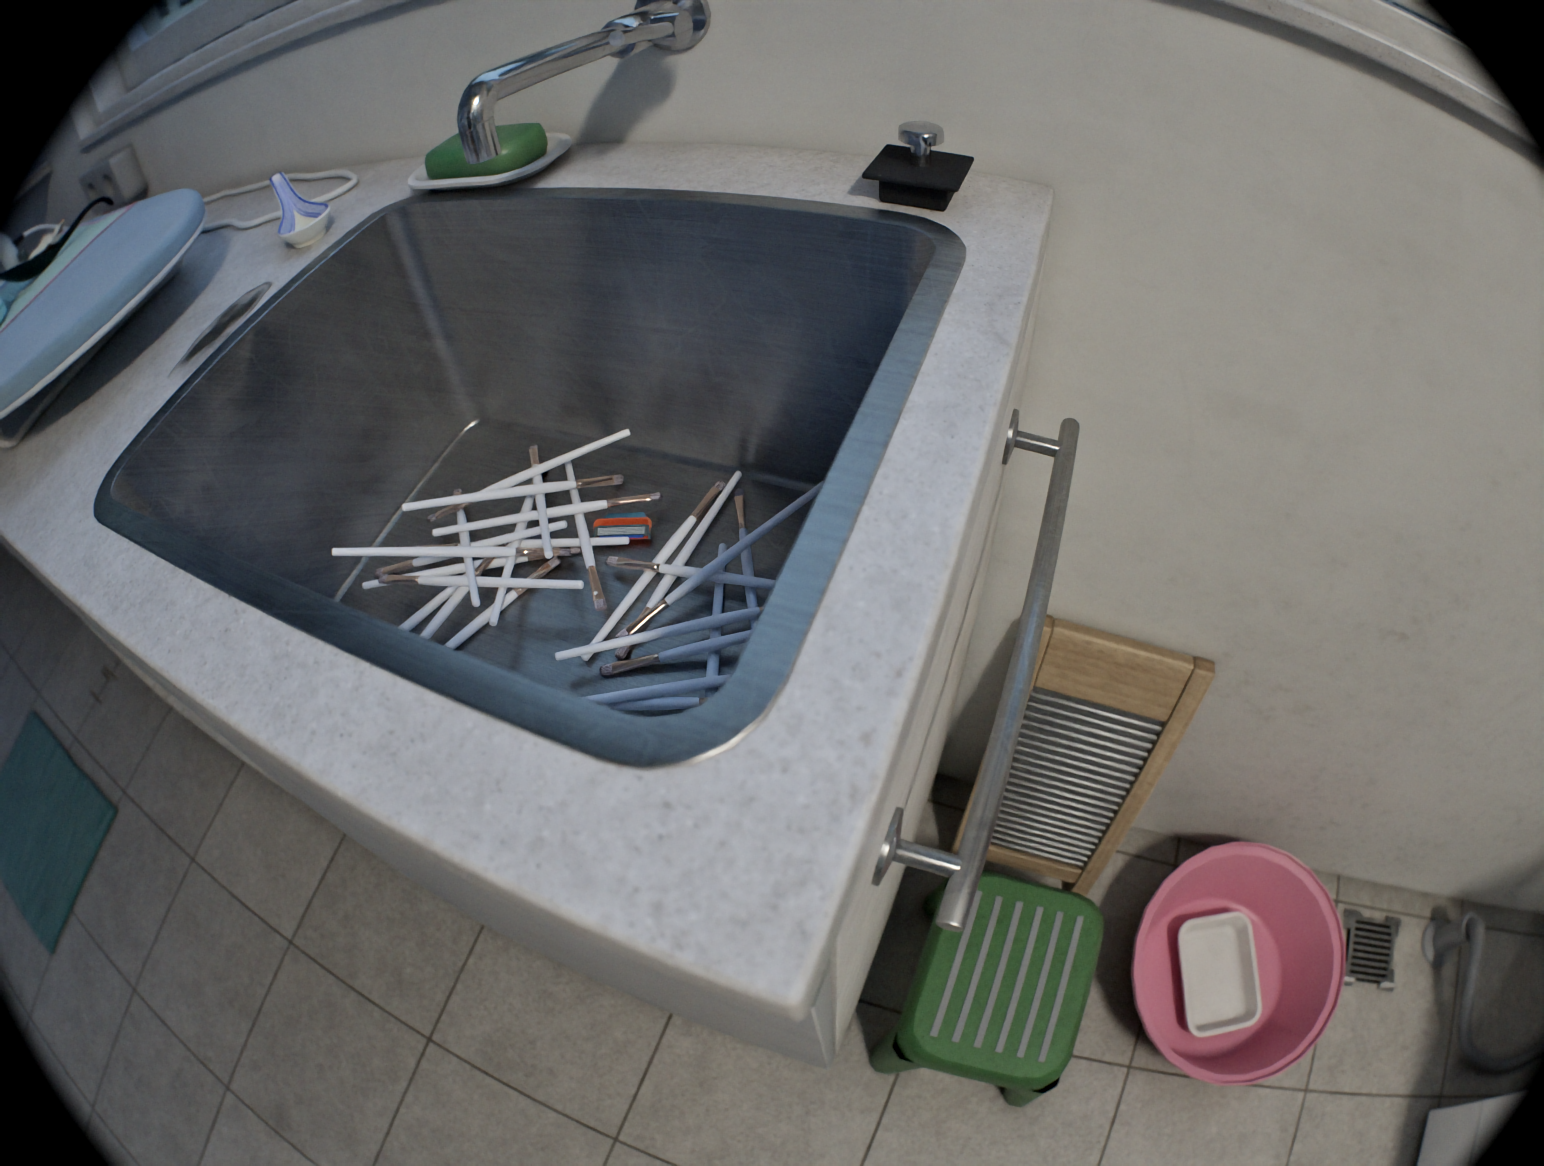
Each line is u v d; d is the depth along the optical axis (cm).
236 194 60.1
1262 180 34.9
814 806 20.5
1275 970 87.4
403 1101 83.6
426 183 45.6
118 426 35.4
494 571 54.5
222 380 38.3
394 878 103.7
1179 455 54.0
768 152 45.3
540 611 52.2
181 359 38.7
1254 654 67.1
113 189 62.0
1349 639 60.0
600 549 55.1
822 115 43.1
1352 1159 67.5
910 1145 80.6
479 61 45.2
